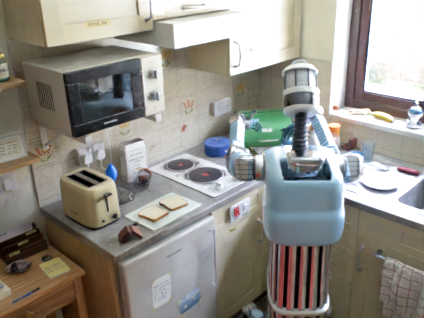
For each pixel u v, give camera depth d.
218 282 2.526
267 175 1.844
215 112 2.998
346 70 2.989
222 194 2.403
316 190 1.765
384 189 2.379
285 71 1.921
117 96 2.030
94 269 2.126
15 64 2.071
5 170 1.943
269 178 1.817
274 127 2.948
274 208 1.812
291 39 2.902
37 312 2.002
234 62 2.584
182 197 2.366
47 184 2.329
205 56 2.672
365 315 2.507
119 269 2.010
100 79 1.950
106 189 2.101
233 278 2.630
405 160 2.715
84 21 1.912
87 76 1.896
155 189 2.472
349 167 1.982
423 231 2.109
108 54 2.141
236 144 2.358
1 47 2.019
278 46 2.830
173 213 2.226
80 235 2.106
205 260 2.350
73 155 2.391
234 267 2.610
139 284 2.067
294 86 1.898
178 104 2.803
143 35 2.219
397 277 2.213
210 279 2.419
